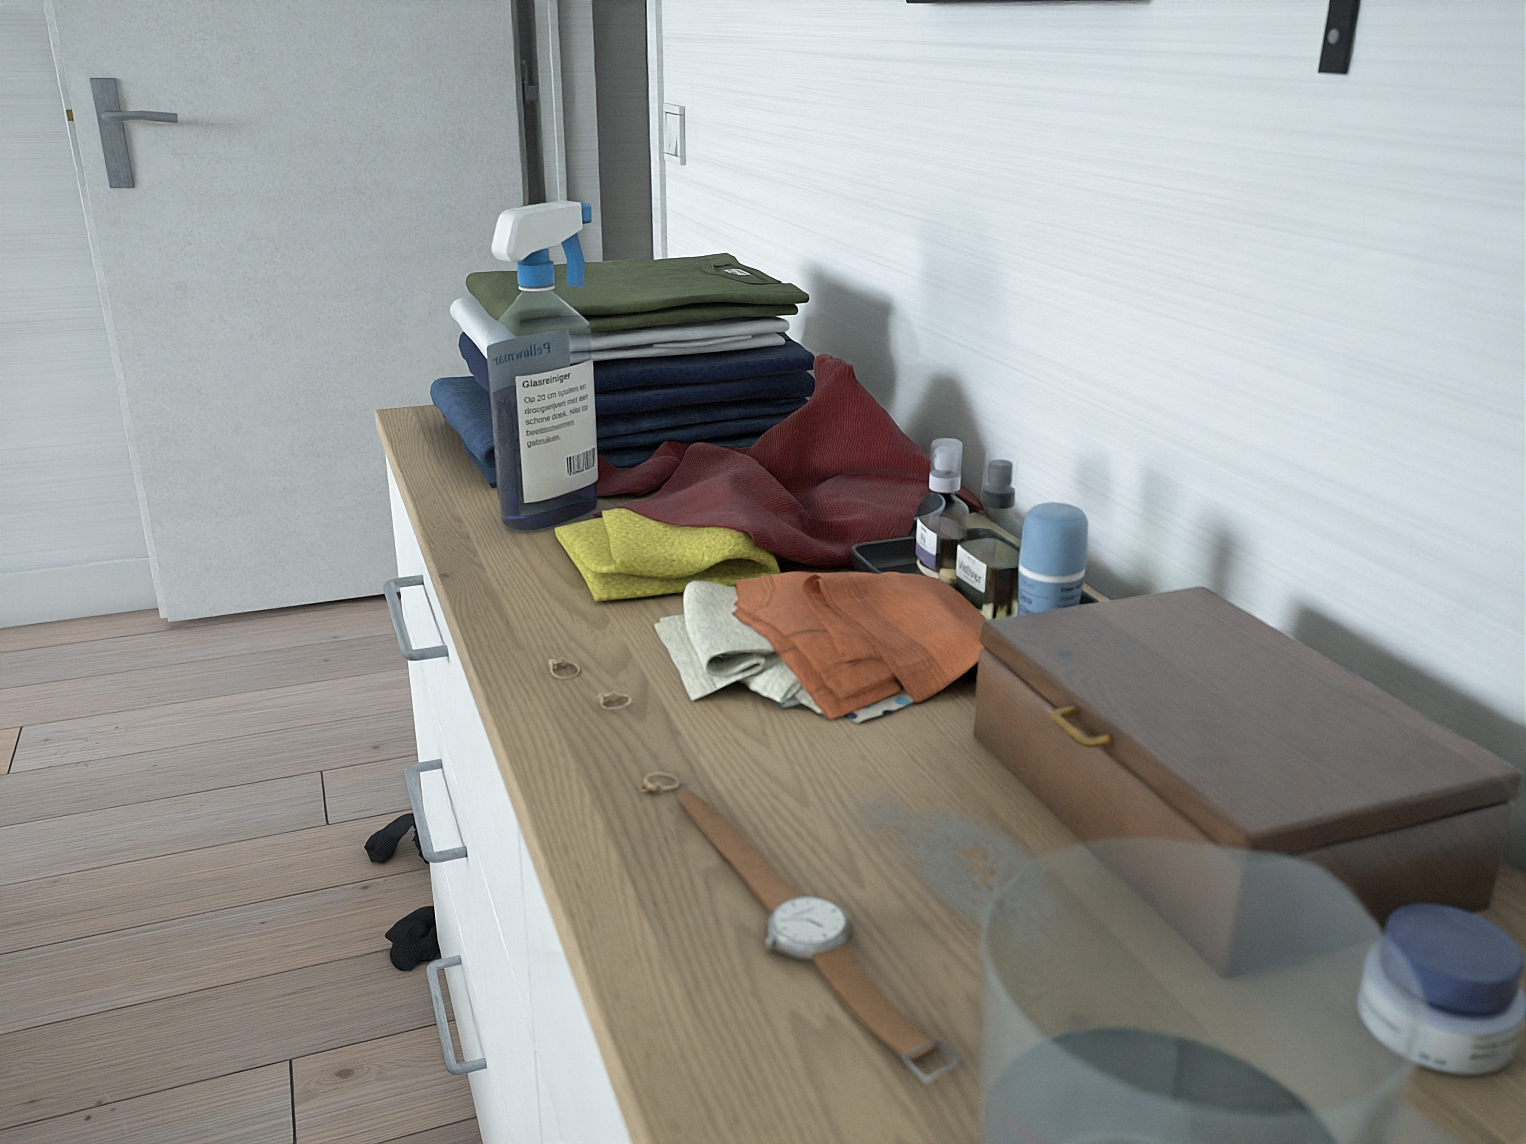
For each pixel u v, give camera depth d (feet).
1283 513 2.807
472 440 4.100
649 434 4.249
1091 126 3.266
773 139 5.241
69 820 7.198
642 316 4.099
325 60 8.461
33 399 9.011
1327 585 2.714
